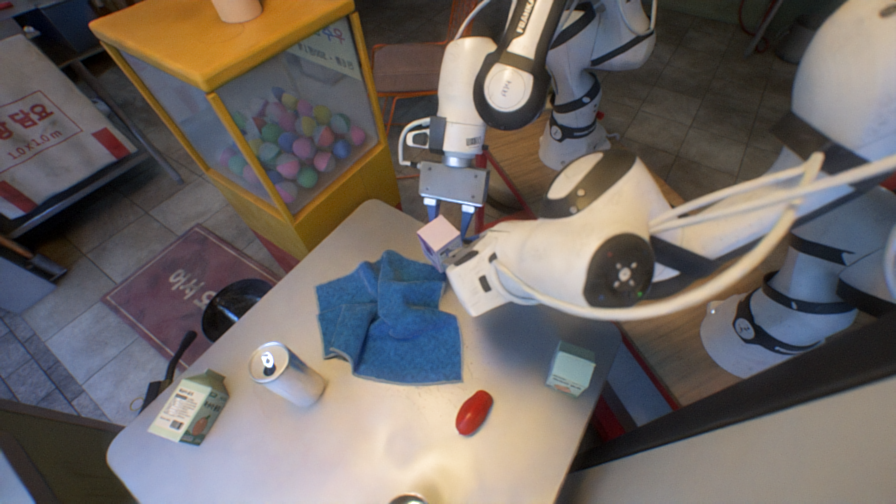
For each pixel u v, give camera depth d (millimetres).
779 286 591
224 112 565
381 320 671
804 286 554
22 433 639
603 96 2330
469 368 654
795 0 2573
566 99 907
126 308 1528
